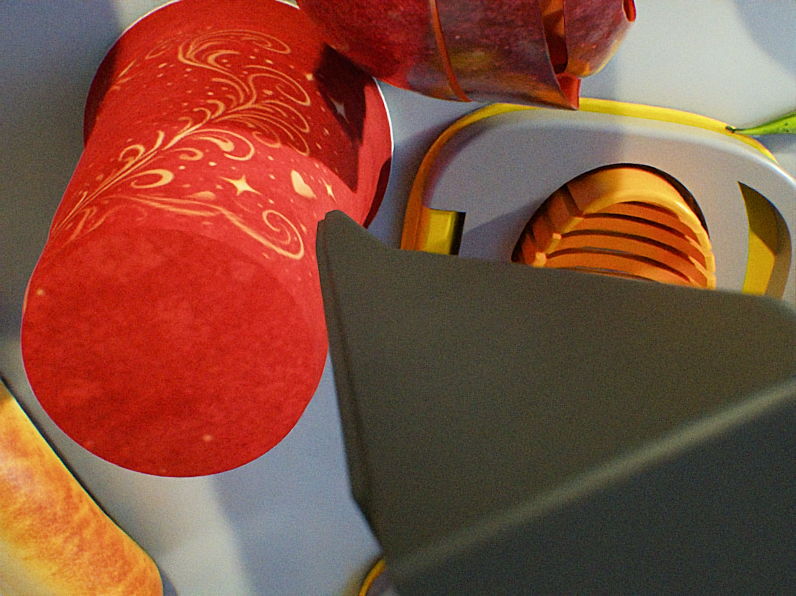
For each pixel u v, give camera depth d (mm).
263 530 324
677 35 255
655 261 276
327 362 296
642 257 277
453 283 68
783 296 275
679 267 267
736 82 262
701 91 262
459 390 51
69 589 283
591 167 255
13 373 293
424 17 180
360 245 90
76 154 263
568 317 54
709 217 263
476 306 62
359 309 73
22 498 271
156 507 317
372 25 185
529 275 62
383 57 193
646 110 260
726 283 272
